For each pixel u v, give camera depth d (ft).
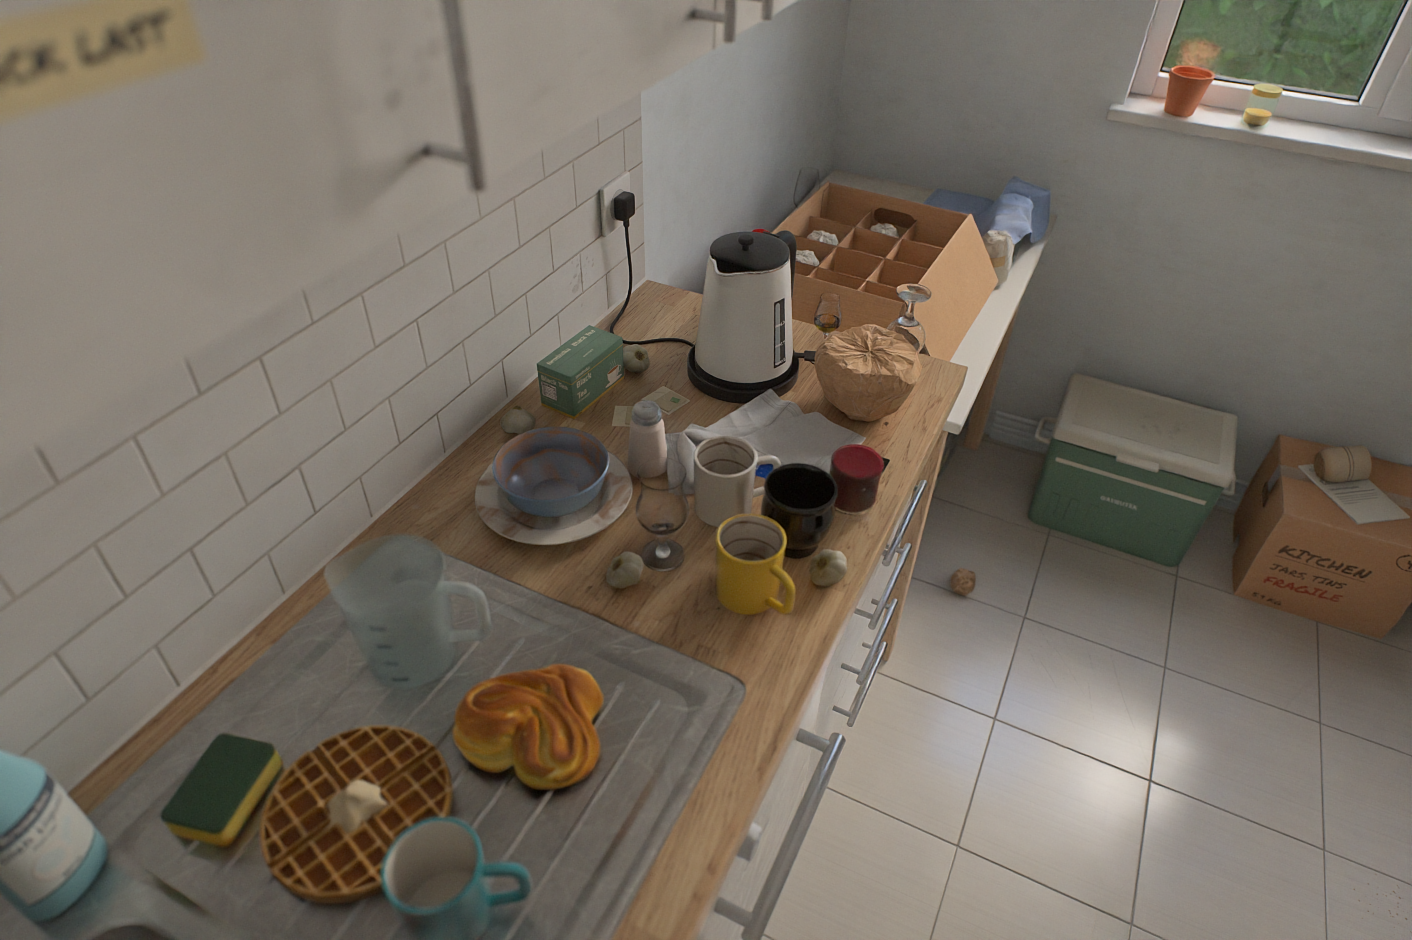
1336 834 6.038
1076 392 7.905
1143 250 7.520
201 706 3.162
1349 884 5.781
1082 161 7.332
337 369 3.425
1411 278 6.769
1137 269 7.631
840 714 5.708
